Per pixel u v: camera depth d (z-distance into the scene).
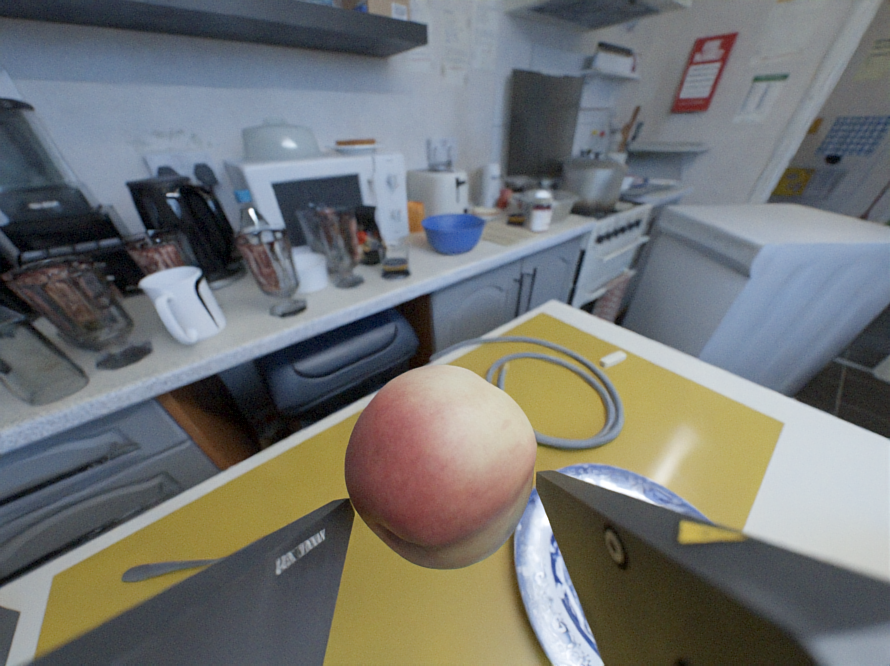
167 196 0.623
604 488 0.084
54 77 0.629
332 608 0.093
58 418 0.427
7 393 0.455
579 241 1.251
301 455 0.468
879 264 1.062
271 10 0.625
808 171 3.160
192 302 0.515
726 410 0.522
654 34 1.837
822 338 1.264
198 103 0.776
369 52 0.913
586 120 1.795
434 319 0.900
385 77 1.020
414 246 0.977
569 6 1.148
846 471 0.427
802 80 1.512
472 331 1.054
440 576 0.338
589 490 0.084
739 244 1.121
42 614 0.318
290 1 0.637
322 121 0.964
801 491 0.406
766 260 1.061
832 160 2.956
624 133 1.796
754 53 1.592
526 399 0.553
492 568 0.343
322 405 0.786
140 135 0.739
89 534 0.522
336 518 0.105
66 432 0.467
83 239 0.643
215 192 0.877
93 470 0.517
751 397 0.546
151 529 0.385
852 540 0.357
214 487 0.430
